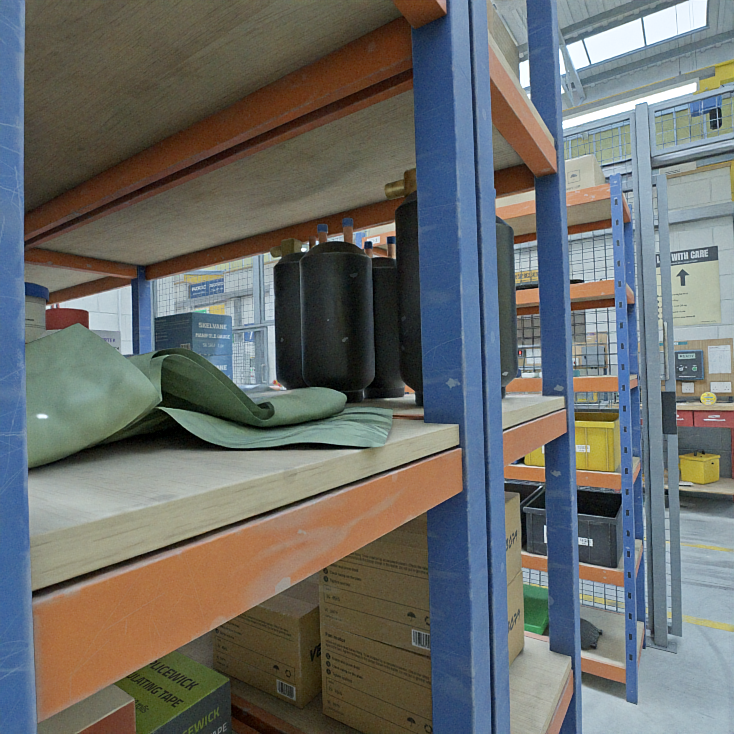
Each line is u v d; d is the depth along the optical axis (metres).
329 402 0.361
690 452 4.325
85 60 0.440
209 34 0.413
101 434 0.226
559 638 0.652
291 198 0.812
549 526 0.660
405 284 0.528
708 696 1.710
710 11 9.607
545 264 0.662
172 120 0.552
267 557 0.187
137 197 0.683
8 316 0.114
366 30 0.415
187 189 0.757
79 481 0.186
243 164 0.675
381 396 0.725
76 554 0.131
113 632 0.136
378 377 0.710
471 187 0.372
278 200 0.819
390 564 0.496
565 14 9.612
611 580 1.738
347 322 0.617
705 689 1.749
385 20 0.404
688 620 2.236
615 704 1.694
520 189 0.701
